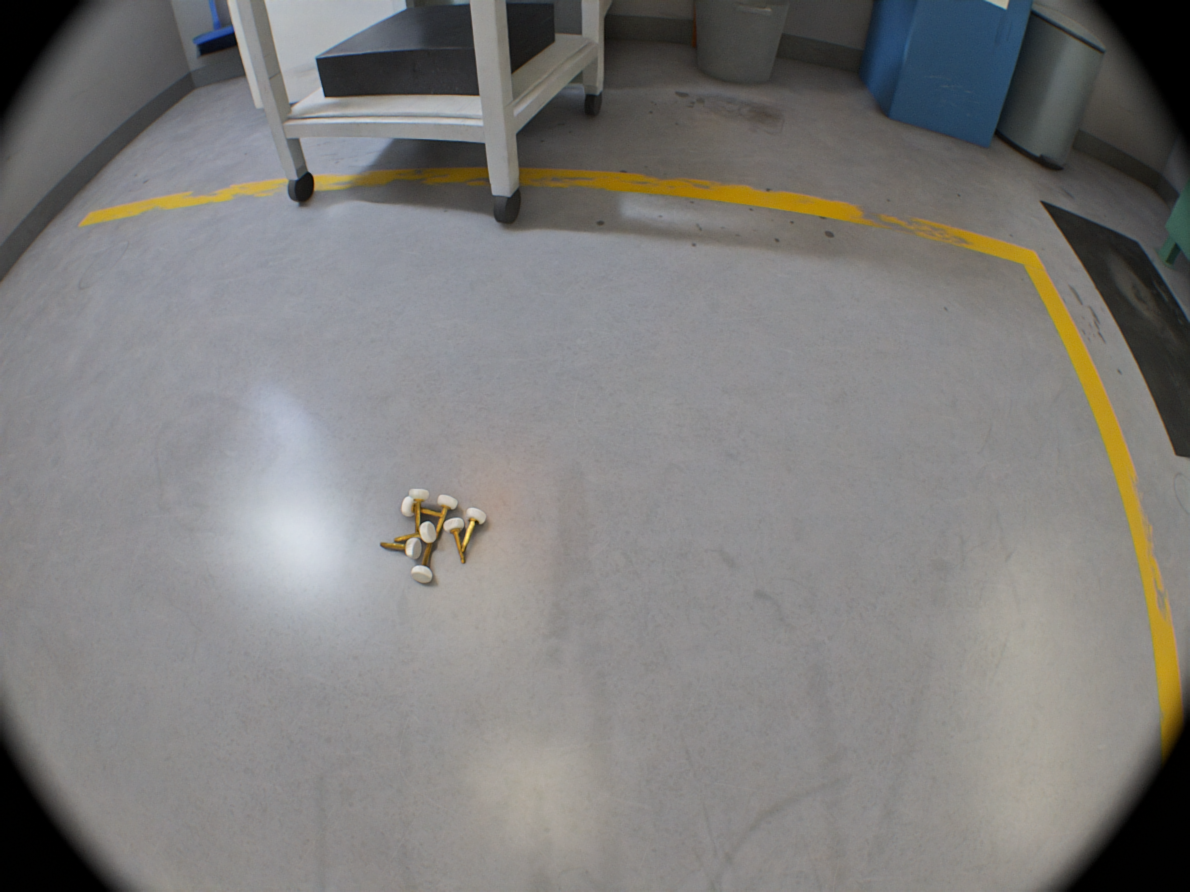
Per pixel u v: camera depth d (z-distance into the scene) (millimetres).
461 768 529
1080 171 1449
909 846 449
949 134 1411
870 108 1472
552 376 829
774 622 621
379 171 1195
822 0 1481
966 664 569
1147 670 511
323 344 877
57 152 1252
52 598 596
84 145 1378
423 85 934
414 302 926
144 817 440
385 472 739
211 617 611
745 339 871
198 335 905
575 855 476
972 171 1284
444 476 736
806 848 466
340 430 778
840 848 461
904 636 599
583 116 1329
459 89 926
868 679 573
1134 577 602
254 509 704
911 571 647
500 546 681
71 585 613
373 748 536
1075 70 1081
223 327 913
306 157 1279
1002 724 517
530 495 720
